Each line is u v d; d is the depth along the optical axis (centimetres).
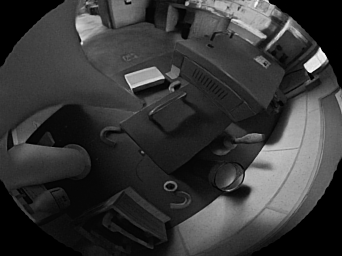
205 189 27.1
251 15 75.7
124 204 18.6
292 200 8.2
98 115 31.2
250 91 21.8
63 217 20.7
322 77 16.0
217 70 24.2
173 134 20.8
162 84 36.7
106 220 12.6
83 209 20.9
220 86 27.5
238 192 23.0
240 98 25.1
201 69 27.9
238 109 28.1
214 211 21.4
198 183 27.6
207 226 16.8
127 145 29.4
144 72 34.0
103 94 5.8
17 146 8.5
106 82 5.8
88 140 28.5
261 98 21.6
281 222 5.1
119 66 144.0
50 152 15.1
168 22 166.5
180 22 167.5
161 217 22.3
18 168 6.0
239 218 14.0
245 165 30.2
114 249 8.4
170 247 13.1
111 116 31.5
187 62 29.5
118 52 155.6
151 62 40.0
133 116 21.2
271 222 7.3
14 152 7.1
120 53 154.8
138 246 12.4
